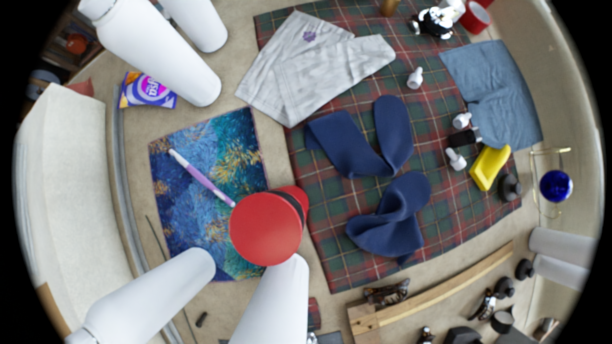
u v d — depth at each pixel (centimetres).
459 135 31.2
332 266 34.1
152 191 34.8
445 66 35.5
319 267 34.3
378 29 35.8
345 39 35.4
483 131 34.9
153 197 34.7
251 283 34.1
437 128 35.0
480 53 35.8
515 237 34.2
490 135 34.8
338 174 34.7
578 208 25.2
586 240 16.3
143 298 15.8
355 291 34.1
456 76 35.3
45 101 17.5
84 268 21.7
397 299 30.8
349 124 34.1
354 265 34.1
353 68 34.6
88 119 29.6
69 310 15.8
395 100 34.8
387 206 34.1
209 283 34.0
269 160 34.9
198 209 34.5
